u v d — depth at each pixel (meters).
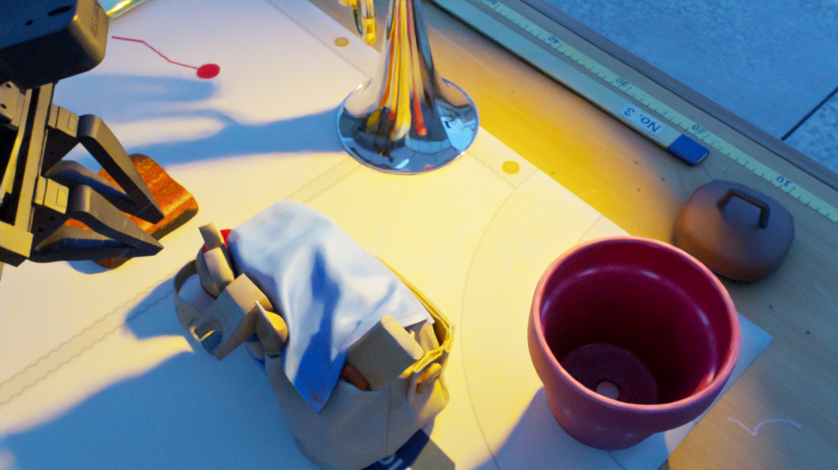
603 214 0.752
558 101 0.847
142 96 0.844
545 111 0.837
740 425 0.623
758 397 0.638
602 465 0.601
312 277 0.570
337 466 0.579
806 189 0.773
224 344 0.535
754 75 2.069
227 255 0.588
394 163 0.780
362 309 0.555
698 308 0.577
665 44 2.143
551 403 0.596
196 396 0.633
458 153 0.794
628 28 2.184
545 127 0.822
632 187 0.773
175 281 0.667
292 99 0.844
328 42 0.902
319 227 0.601
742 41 2.153
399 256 0.719
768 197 0.724
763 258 0.682
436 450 0.607
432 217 0.747
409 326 0.539
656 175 0.783
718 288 0.550
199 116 0.826
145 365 0.649
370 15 0.692
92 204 0.435
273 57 0.885
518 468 0.599
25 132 0.445
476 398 0.633
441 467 0.599
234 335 0.537
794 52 2.126
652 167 0.789
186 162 0.787
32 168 0.425
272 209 0.604
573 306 0.610
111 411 0.624
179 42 0.899
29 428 0.615
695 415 0.517
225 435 0.613
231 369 0.647
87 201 0.431
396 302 0.555
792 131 1.954
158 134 0.810
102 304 0.684
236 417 0.622
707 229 0.697
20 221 0.400
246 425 0.618
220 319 0.542
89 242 0.464
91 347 0.659
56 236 0.454
